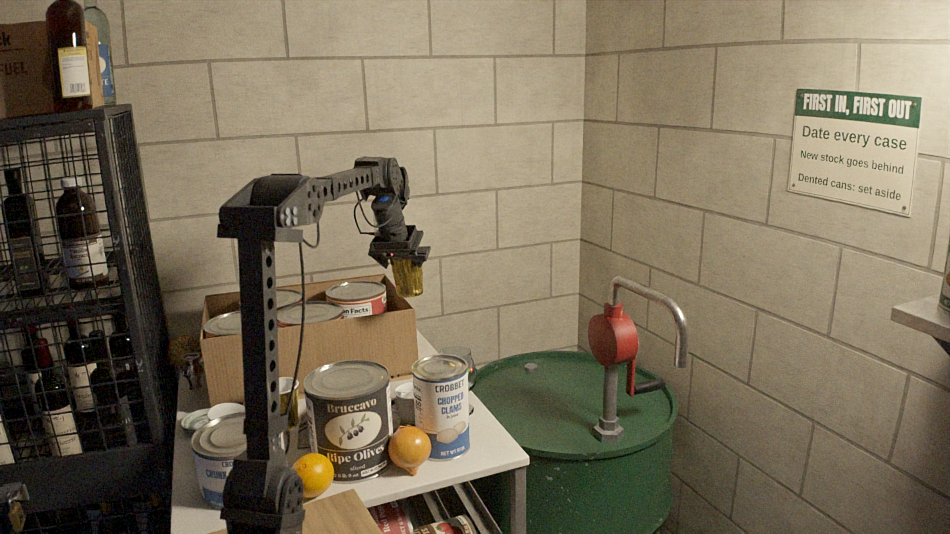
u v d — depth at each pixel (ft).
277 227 2.530
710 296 5.422
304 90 5.743
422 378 3.887
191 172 5.568
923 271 3.609
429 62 6.100
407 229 4.473
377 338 4.938
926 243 3.566
